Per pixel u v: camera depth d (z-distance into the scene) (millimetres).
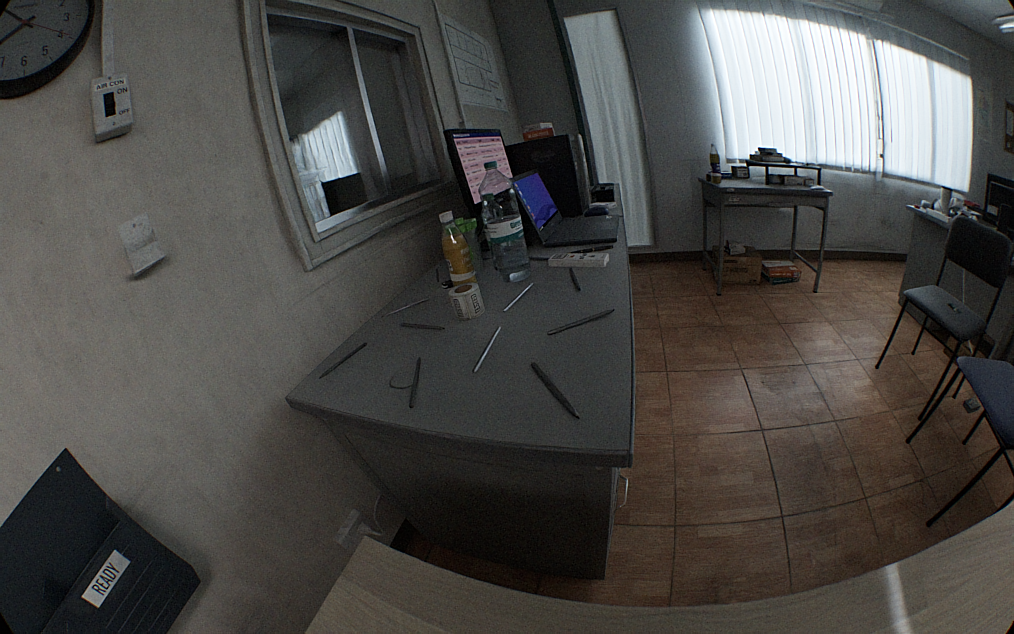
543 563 674
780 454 833
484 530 628
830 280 1638
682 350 1529
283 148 564
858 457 626
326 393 552
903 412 610
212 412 426
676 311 1858
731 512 743
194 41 258
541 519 507
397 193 1030
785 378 1120
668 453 1041
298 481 597
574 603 159
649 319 1856
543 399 430
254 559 417
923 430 476
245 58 396
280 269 607
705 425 1090
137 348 286
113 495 176
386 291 962
